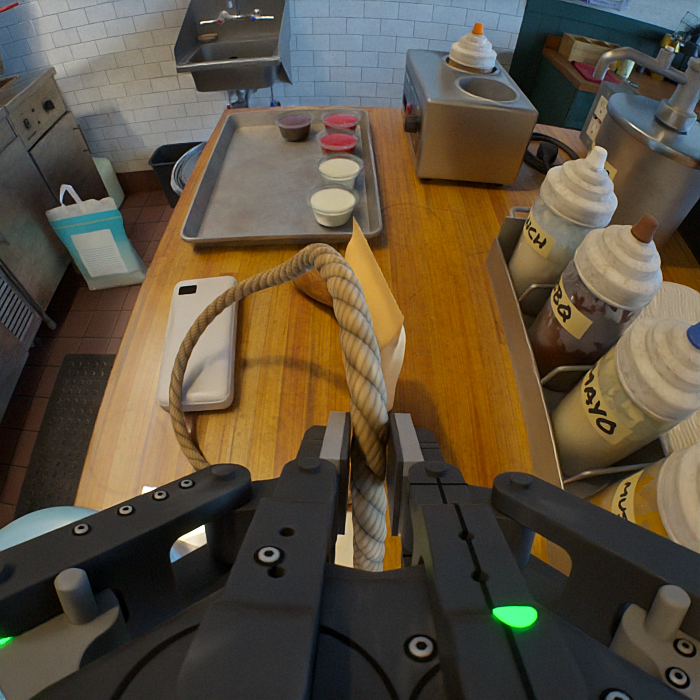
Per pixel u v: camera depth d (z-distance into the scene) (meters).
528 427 0.342
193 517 0.069
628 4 1.253
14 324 1.365
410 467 0.089
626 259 0.241
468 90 0.499
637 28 1.374
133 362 0.375
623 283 0.245
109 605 0.051
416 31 1.529
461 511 0.063
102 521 0.061
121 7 1.367
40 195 1.433
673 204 0.381
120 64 1.589
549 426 0.303
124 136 1.929
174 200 2.098
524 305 0.402
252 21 1.393
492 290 0.435
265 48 1.512
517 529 0.076
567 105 1.422
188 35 1.390
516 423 0.350
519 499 0.074
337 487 0.089
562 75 1.424
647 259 0.238
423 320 0.409
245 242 0.455
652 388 0.202
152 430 0.338
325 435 0.109
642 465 0.259
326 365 0.379
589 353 0.305
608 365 0.241
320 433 0.120
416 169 0.519
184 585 0.072
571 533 0.063
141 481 0.312
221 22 1.386
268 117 0.618
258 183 0.532
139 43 1.517
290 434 0.341
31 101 1.296
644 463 0.262
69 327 1.693
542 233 0.334
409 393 0.365
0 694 0.071
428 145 0.483
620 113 0.367
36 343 1.579
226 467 0.083
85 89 1.669
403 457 0.096
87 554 0.053
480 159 0.497
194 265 0.447
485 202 0.523
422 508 0.064
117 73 1.625
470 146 0.481
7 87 1.297
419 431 0.123
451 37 1.541
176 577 0.074
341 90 1.787
